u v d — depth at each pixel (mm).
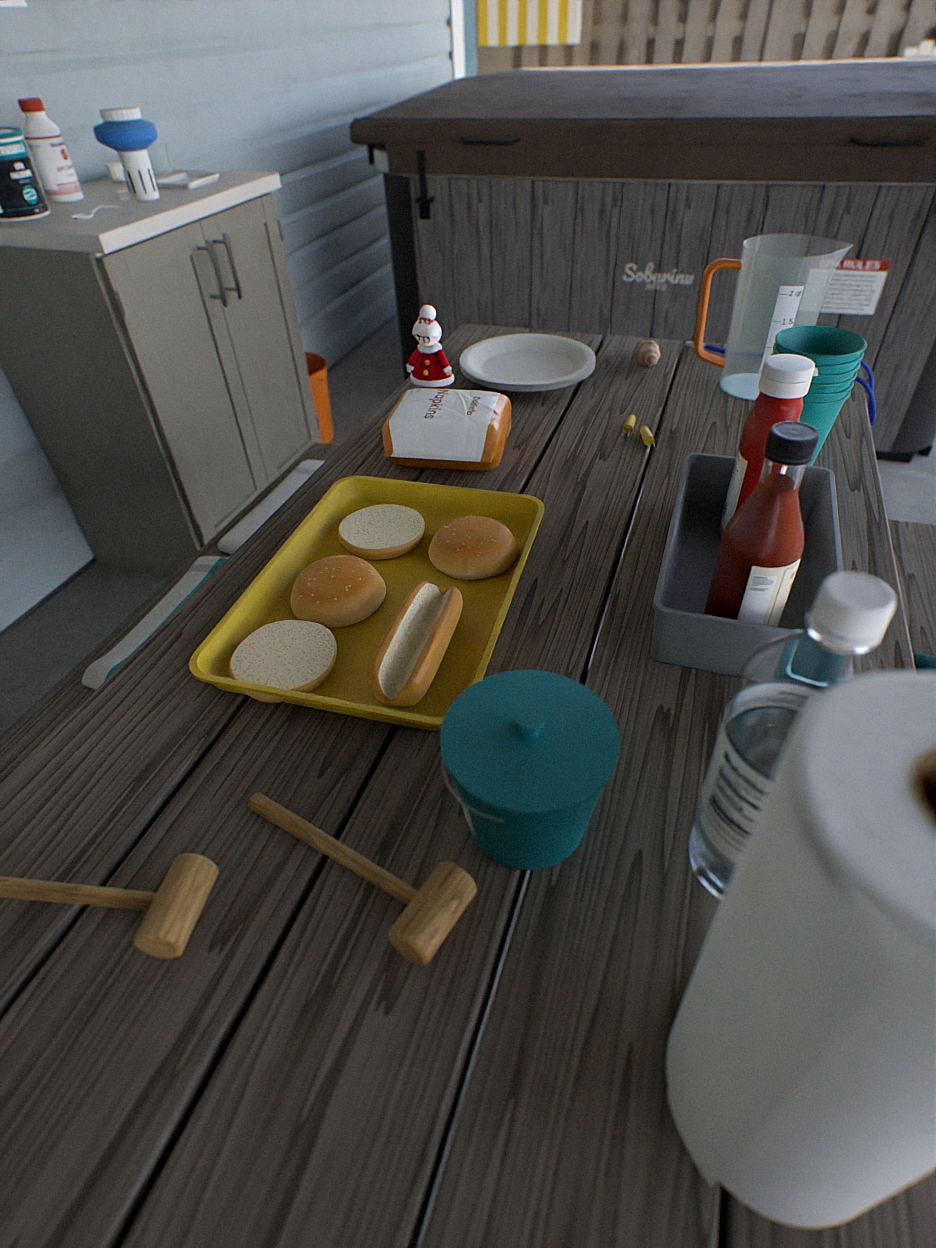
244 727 616
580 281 2346
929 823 213
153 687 657
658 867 504
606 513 857
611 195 2162
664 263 2234
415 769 576
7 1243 364
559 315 2438
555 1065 413
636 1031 425
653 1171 375
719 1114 323
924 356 2172
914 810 217
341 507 872
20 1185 381
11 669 1775
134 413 1689
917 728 240
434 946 447
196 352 1777
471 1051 440
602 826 531
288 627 680
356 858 497
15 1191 379
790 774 229
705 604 715
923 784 245
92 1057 425
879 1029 218
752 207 2069
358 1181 376
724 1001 293
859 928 194
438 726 576
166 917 456
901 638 675
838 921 202
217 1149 389
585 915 480
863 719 244
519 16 5147
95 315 1541
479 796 438
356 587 706
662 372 1175
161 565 2033
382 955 464
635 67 3388
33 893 490
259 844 529
